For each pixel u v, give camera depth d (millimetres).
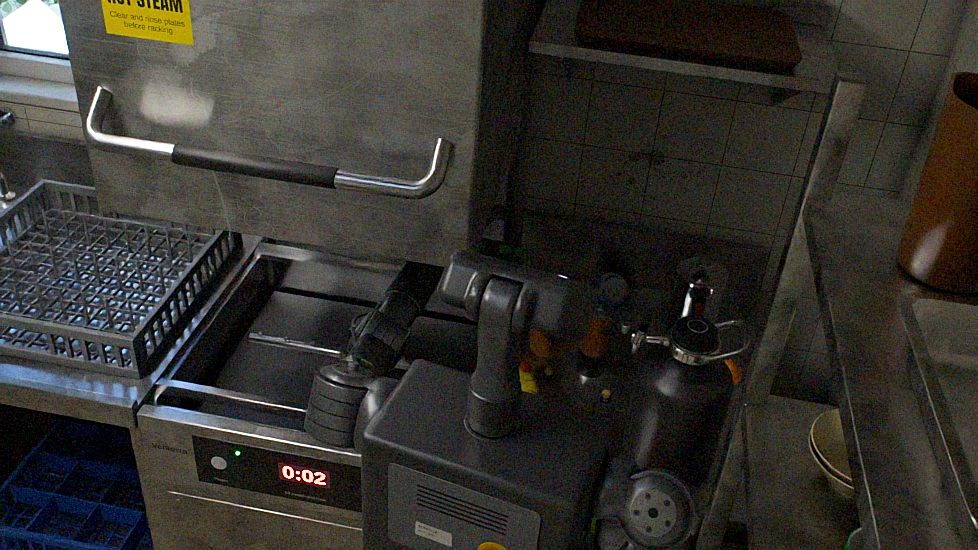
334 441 1214
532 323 1019
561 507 1050
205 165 1297
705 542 1563
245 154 1295
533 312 1017
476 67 1225
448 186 1333
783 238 2065
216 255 2126
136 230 2209
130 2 1261
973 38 1668
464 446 1107
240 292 2100
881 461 795
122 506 2350
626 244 2120
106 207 1466
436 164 1272
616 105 1962
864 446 809
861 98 1100
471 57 1218
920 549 719
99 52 1313
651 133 1983
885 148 1909
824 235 1105
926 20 1756
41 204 2182
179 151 1297
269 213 1416
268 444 1699
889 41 1789
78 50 1317
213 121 1343
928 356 817
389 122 1293
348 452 1678
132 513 2234
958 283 1010
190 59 1294
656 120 1964
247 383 1988
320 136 1325
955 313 895
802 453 1306
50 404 1742
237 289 2080
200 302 2002
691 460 1632
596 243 2133
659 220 2096
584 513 1111
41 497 2264
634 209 2092
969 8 1712
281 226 1425
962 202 961
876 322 965
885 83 1835
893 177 1940
